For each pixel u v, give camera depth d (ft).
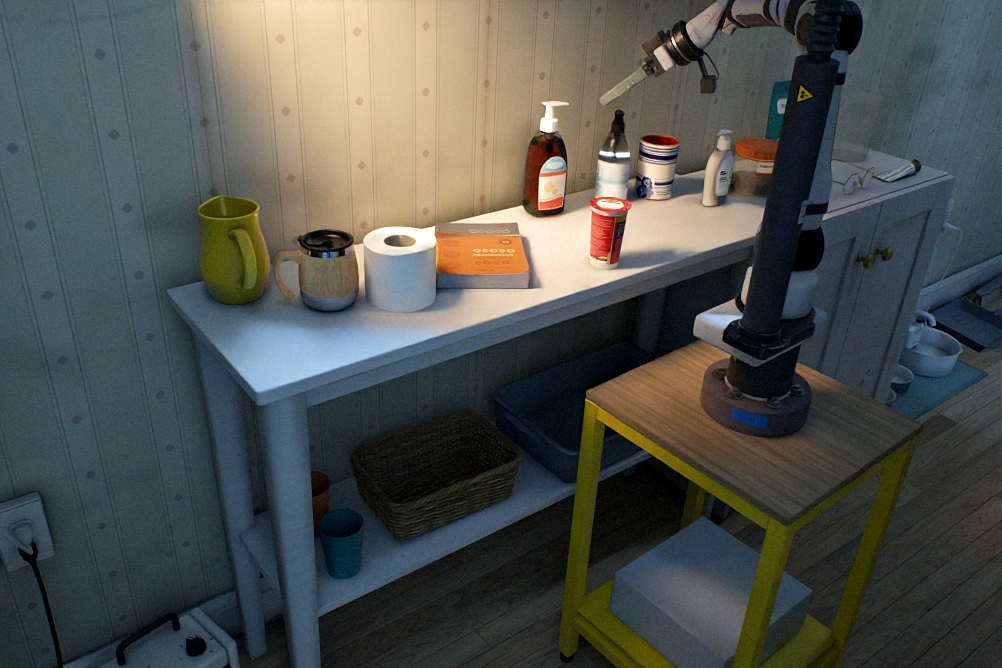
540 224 5.466
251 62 4.321
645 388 4.835
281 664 5.679
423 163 5.195
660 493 7.344
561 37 5.423
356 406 5.680
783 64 6.863
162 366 4.724
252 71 4.343
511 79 5.326
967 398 8.852
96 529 4.902
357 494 5.513
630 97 6.003
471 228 5.135
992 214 10.481
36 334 4.247
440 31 4.889
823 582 6.533
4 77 3.715
